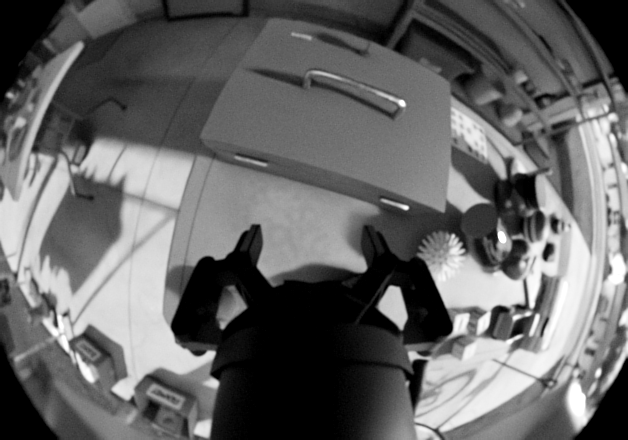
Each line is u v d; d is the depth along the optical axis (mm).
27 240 604
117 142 878
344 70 216
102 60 784
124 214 893
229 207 284
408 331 88
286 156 205
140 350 874
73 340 618
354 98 217
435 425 1181
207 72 970
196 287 100
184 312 85
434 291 100
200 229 277
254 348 54
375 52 224
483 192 351
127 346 856
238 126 198
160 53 907
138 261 904
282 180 295
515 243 309
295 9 948
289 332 56
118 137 878
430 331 82
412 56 987
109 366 757
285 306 86
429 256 276
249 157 226
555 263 428
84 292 806
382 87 223
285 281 111
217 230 281
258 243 156
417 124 228
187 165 959
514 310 374
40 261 673
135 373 851
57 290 726
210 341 81
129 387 820
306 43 210
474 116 357
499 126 1176
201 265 115
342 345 53
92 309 814
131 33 827
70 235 794
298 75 208
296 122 207
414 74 231
